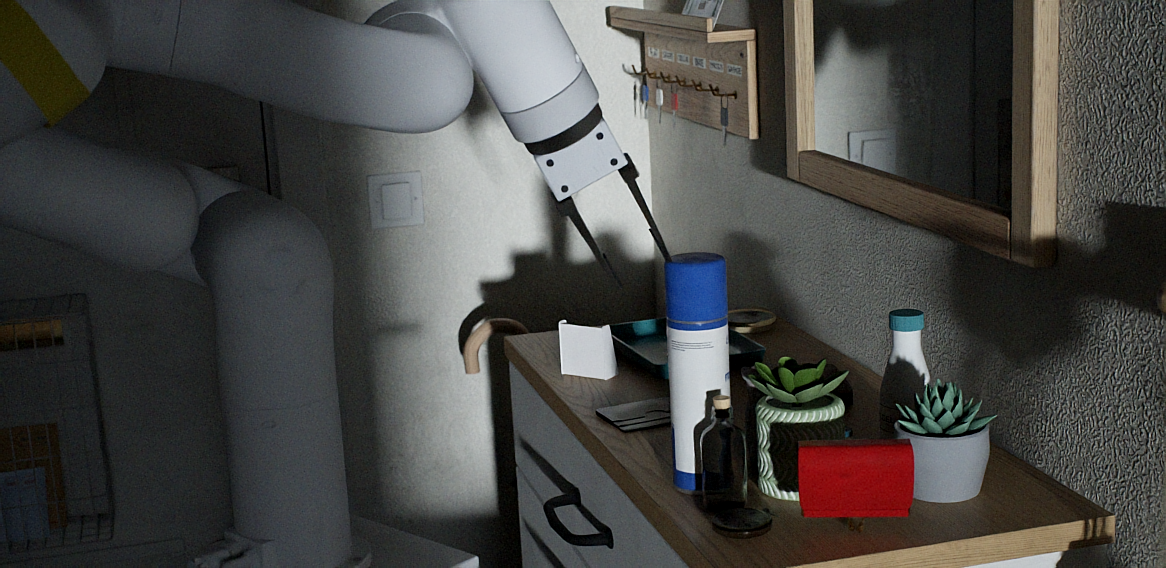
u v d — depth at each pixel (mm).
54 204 1182
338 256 2511
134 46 1115
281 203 1291
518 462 2052
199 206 1342
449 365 2596
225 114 2421
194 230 1237
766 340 1960
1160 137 1261
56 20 1038
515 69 1193
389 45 1115
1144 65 1271
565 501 1727
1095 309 1378
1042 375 1476
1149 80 1266
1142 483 1338
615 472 1563
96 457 2478
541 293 2612
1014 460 1498
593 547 1697
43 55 1038
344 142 2477
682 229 2484
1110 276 1350
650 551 1476
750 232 2189
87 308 2423
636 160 2607
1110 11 1308
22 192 1171
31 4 1035
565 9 2524
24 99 1055
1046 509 1374
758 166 2132
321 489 1305
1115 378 1360
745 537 1337
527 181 2566
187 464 2518
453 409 2614
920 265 1696
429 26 1155
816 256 1971
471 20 1175
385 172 2503
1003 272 1526
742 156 2187
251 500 1298
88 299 2425
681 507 1424
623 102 2580
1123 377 1348
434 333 2578
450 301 2574
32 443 2438
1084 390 1409
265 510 1296
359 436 2582
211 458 2526
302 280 1256
